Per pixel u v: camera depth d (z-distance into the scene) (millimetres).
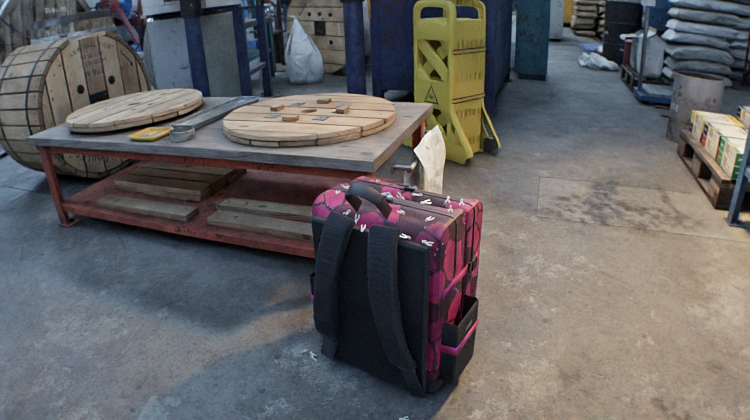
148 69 4165
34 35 2665
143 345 1220
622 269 1456
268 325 1297
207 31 3311
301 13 4983
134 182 1942
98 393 1049
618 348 1129
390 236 873
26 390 1038
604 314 1259
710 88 2402
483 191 2071
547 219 1803
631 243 1601
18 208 2133
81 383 1077
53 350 1186
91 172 2440
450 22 2149
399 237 912
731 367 1007
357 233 938
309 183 1967
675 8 4404
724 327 1145
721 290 1299
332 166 1276
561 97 3769
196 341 1237
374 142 1375
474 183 2157
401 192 1050
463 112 2368
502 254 1586
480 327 1252
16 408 979
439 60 2298
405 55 3292
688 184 2062
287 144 1364
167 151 1469
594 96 3812
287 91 4327
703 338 1119
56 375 1097
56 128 1837
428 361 998
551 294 1364
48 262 1636
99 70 2303
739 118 2201
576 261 1519
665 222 1729
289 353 1191
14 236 1846
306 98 1808
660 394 971
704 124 2143
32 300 1406
